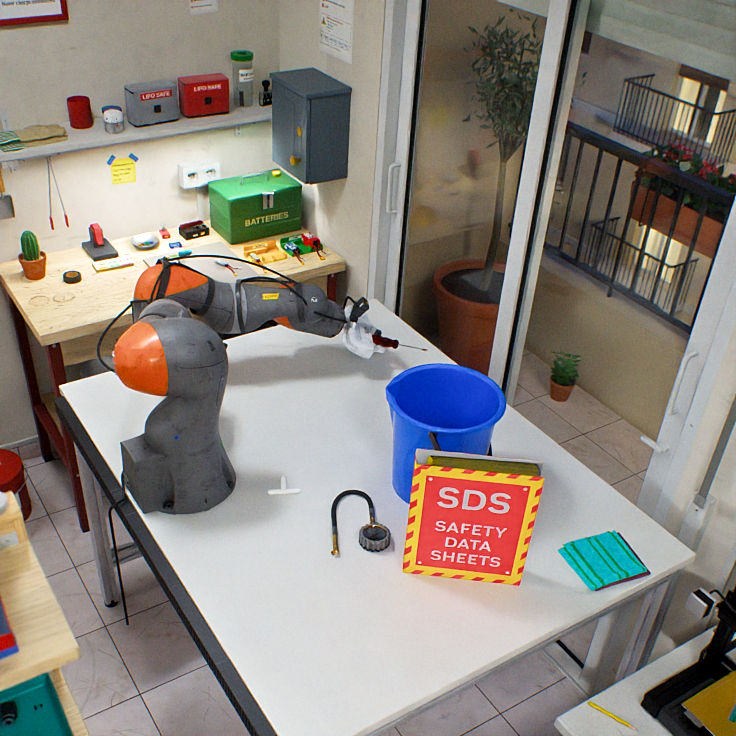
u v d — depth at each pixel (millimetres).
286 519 2092
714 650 1872
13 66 2780
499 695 2783
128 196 3217
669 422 2165
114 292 2948
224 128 3272
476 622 1869
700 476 2118
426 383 2172
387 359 2657
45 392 3474
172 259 2341
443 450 2003
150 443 2039
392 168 2862
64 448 3207
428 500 1836
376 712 1685
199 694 2739
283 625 1841
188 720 2665
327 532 2064
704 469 2101
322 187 3250
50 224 3119
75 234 3188
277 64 3246
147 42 2958
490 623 1869
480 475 1780
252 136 3350
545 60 2162
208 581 1929
